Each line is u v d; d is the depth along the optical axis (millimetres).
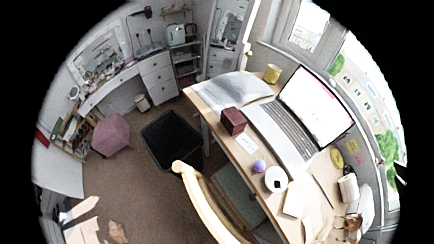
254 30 346
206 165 1083
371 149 192
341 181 278
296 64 344
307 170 320
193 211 944
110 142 777
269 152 330
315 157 322
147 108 1240
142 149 1101
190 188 253
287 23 188
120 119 831
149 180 1001
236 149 326
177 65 1085
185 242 848
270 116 361
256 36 383
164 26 474
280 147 320
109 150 845
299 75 264
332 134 263
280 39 338
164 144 882
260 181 300
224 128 347
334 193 298
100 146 717
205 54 592
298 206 271
